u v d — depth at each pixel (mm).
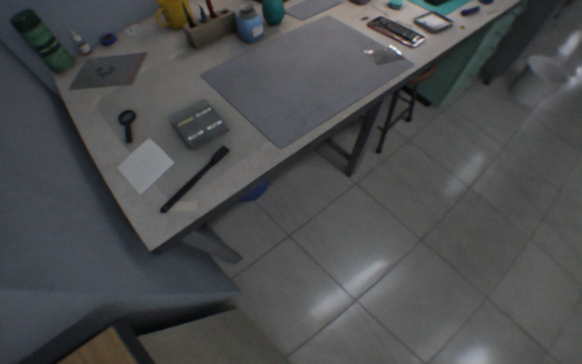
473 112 1529
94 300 285
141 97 595
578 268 1063
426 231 1197
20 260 205
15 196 262
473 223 1206
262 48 661
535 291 1032
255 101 575
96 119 568
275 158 511
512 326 969
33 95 535
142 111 574
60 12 590
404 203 1266
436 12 735
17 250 210
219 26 657
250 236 1206
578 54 1862
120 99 595
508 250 1134
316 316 1038
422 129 1470
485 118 1507
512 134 1450
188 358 398
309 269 1133
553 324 952
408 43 664
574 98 1603
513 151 1394
